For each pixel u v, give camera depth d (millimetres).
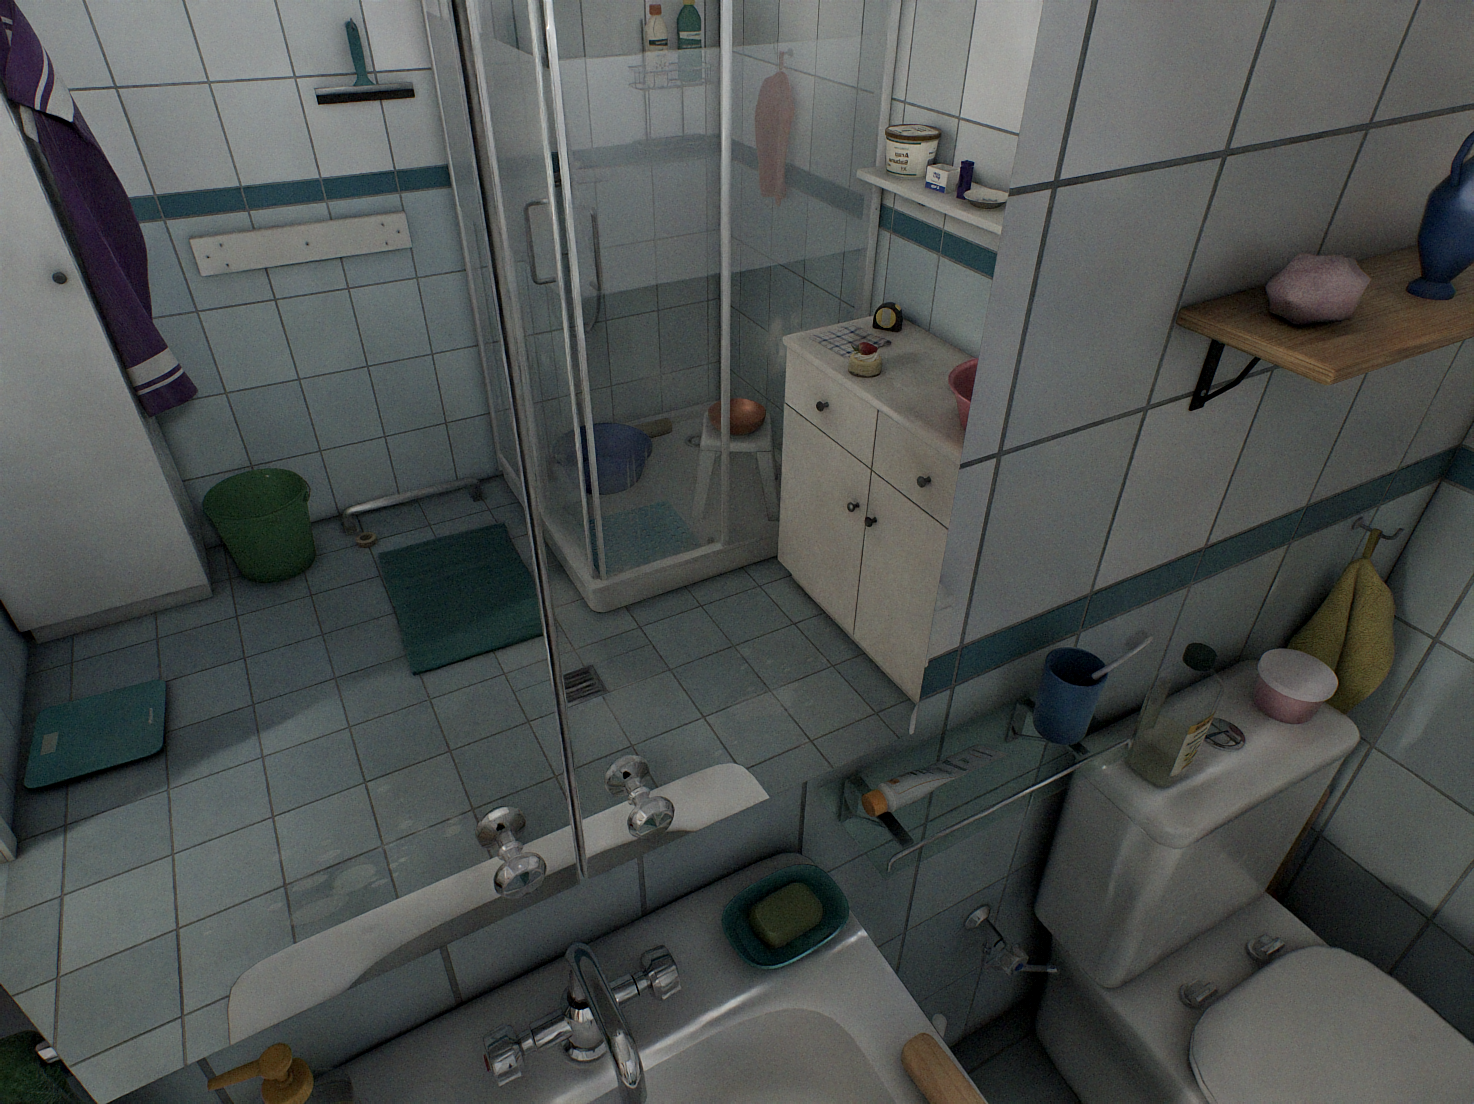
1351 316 854
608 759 612
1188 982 1406
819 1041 941
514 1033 844
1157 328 914
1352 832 1754
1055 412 905
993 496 926
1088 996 1435
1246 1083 1248
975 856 1351
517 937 920
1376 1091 1242
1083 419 932
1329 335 854
